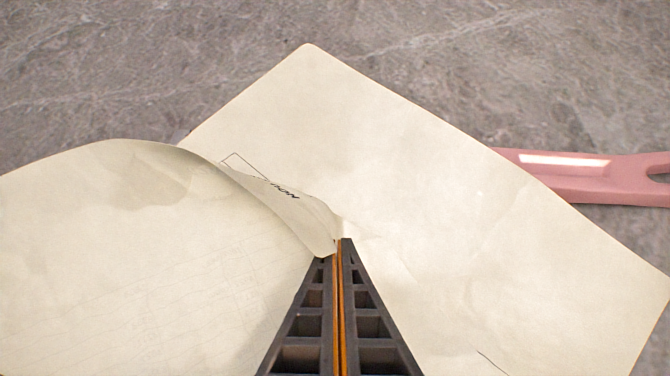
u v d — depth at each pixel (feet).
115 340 0.538
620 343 0.587
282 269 0.593
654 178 0.702
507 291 0.620
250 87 0.723
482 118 0.789
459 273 0.624
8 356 0.552
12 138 0.872
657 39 0.841
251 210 0.588
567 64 0.831
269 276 0.585
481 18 0.911
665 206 0.646
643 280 0.615
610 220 0.675
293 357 0.350
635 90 0.788
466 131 0.778
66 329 0.545
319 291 0.425
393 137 0.682
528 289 0.619
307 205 0.504
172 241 0.573
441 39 0.892
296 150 0.666
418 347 0.512
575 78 0.813
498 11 0.916
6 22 1.057
